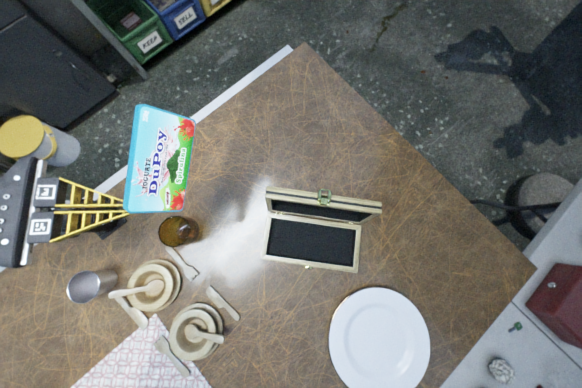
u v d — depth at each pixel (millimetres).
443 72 1735
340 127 696
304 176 663
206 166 660
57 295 583
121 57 1679
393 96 1683
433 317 600
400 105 1670
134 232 619
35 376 548
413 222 647
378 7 1832
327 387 562
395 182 668
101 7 1460
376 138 692
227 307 583
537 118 1684
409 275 619
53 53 1169
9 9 963
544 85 1740
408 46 1769
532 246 788
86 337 567
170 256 610
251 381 560
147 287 564
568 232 779
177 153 334
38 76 1194
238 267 610
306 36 1759
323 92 717
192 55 1697
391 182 667
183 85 1648
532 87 1733
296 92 714
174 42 1718
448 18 1832
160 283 578
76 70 1296
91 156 1528
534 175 1535
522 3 1883
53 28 1339
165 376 553
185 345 545
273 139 682
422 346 566
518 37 1817
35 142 1276
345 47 1751
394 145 690
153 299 565
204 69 1677
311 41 1752
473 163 1601
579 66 1782
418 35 1792
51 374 550
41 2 1306
